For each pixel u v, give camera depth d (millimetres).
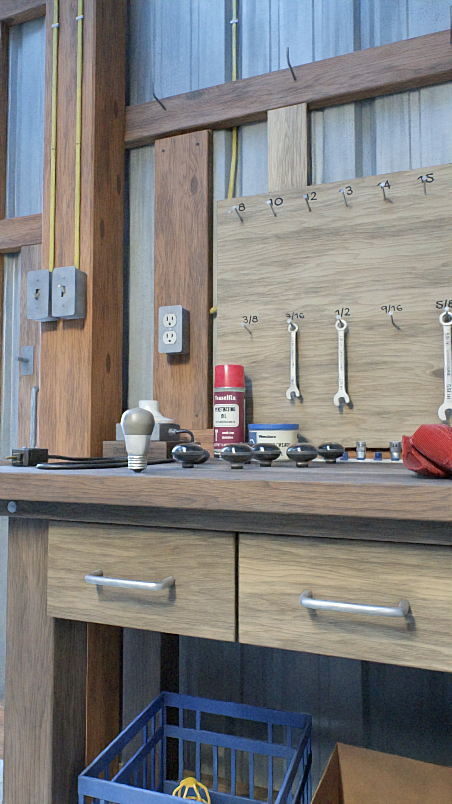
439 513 570
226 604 707
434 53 1139
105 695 1263
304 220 1202
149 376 1379
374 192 1152
